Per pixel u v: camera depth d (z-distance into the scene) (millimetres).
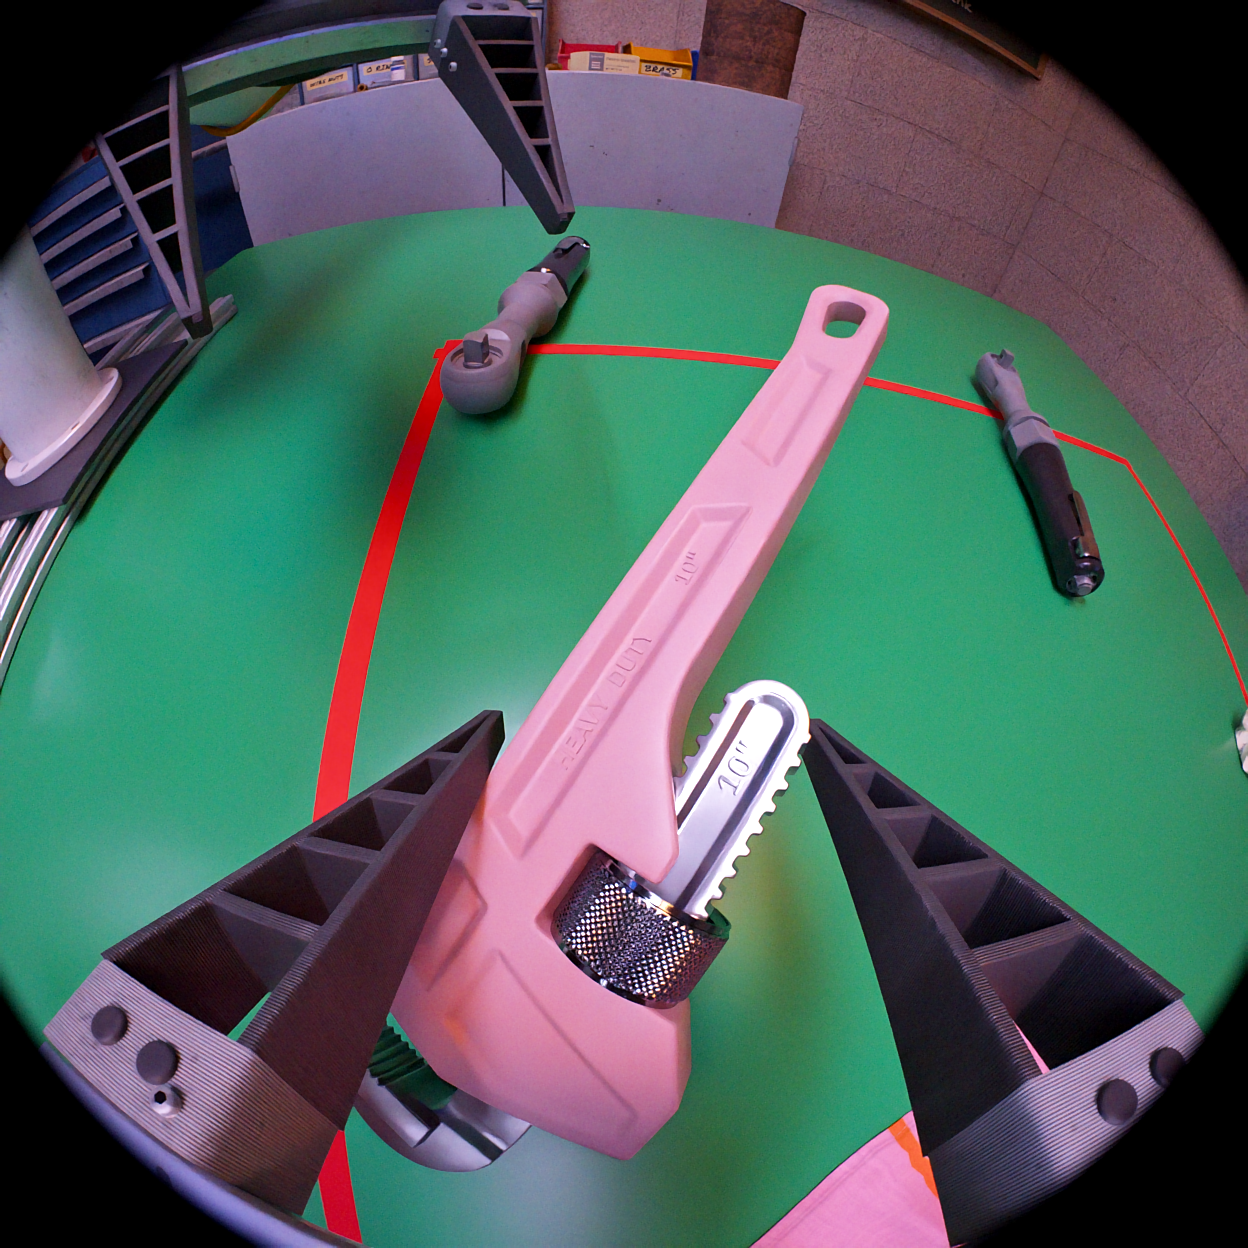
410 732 162
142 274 440
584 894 75
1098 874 143
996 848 152
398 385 260
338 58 61
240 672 165
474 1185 86
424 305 318
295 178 467
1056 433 329
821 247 493
